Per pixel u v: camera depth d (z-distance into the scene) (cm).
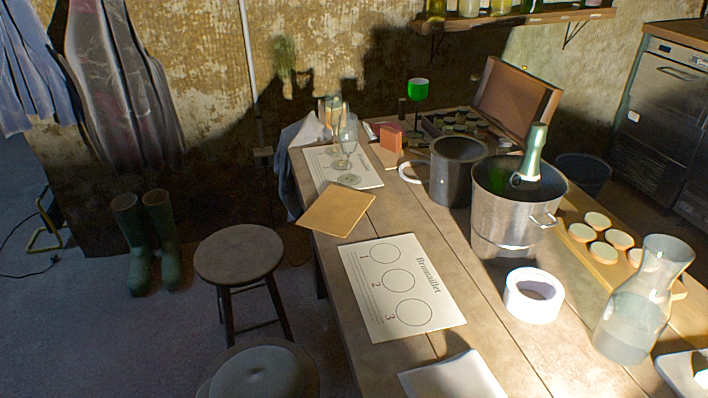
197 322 187.8
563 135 254.4
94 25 160.8
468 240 110.8
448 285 98.3
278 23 183.8
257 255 153.2
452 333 87.5
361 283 99.1
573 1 209.7
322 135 156.3
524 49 218.0
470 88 222.3
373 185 132.6
